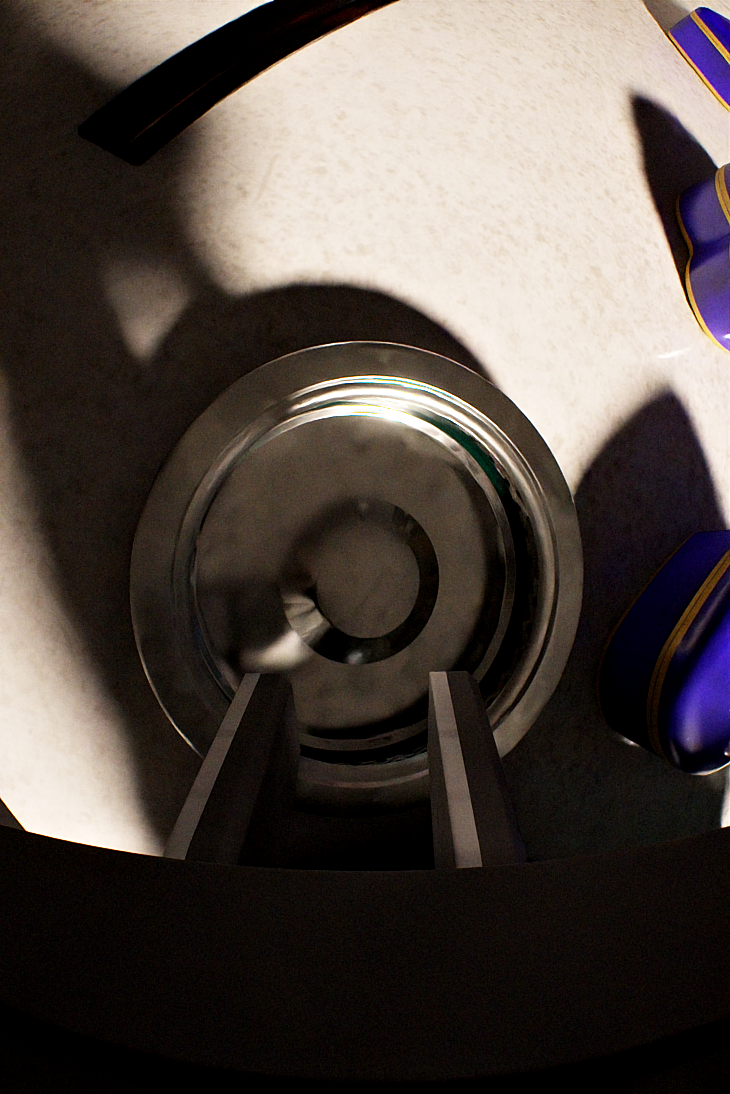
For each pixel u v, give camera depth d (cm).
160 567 14.0
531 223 19.1
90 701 15.6
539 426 19.6
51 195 13.6
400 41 16.7
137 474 15.7
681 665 16.7
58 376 14.6
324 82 16.0
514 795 20.5
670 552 22.1
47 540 14.9
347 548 17.1
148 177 14.6
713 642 16.5
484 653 19.4
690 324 22.0
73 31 12.2
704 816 25.0
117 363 15.1
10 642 14.7
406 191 17.4
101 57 13.0
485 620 19.3
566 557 17.7
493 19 17.9
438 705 9.8
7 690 14.7
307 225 16.5
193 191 15.2
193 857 6.2
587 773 21.6
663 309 21.4
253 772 8.1
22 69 11.9
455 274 18.2
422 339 18.0
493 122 18.3
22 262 13.7
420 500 18.3
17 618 14.8
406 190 17.4
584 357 20.1
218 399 14.1
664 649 17.8
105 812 15.9
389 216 17.3
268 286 16.3
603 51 20.1
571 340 19.9
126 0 12.6
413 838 19.3
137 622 13.9
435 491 18.4
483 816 6.9
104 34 12.8
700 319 21.7
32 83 12.3
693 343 22.1
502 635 19.4
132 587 13.8
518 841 6.5
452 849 6.5
